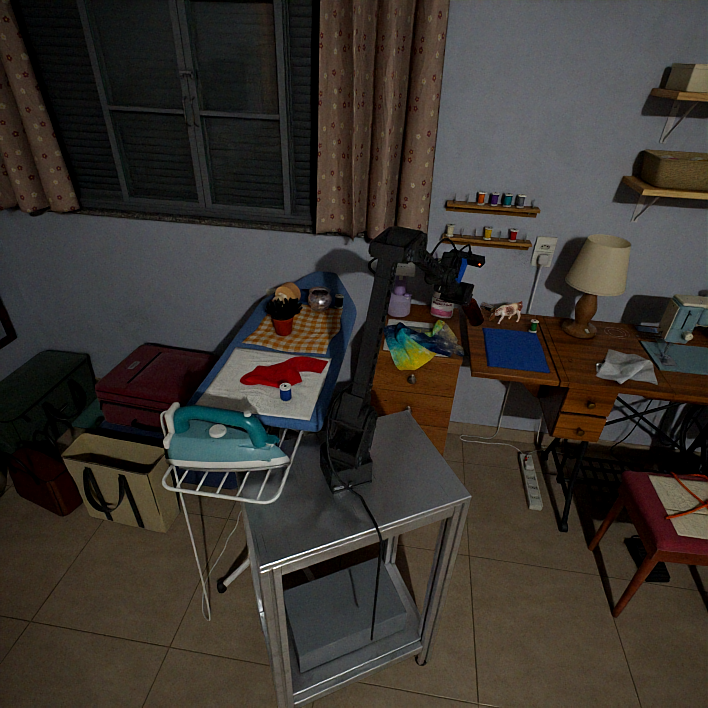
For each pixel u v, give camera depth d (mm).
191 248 2026
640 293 1842
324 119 1585
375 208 1671
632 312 1889
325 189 1714
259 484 1037
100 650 1463
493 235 1804
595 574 1740
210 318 2211
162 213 1975
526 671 1456
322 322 1552
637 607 1640
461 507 1053
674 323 1529
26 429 2013
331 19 1458
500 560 1776
